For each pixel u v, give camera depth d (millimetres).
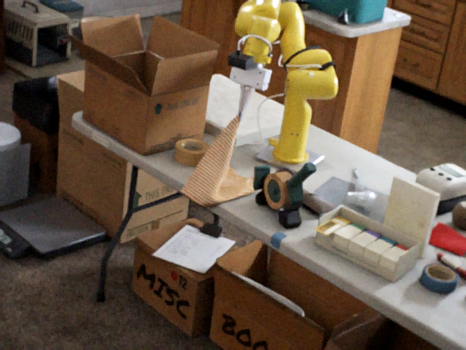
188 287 3472
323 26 4245
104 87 3242
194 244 3646
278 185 2849
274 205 2880
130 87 3132
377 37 4377
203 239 3688
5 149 4126
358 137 4608
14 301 3611
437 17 5810
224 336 3473
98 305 3655
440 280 2610
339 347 2981
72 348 3401
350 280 2625
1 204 4229
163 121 3162
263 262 3621
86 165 4100
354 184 3168
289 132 3198
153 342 3494
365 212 2994
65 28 5940
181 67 3094
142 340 3487
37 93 4491
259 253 3586
